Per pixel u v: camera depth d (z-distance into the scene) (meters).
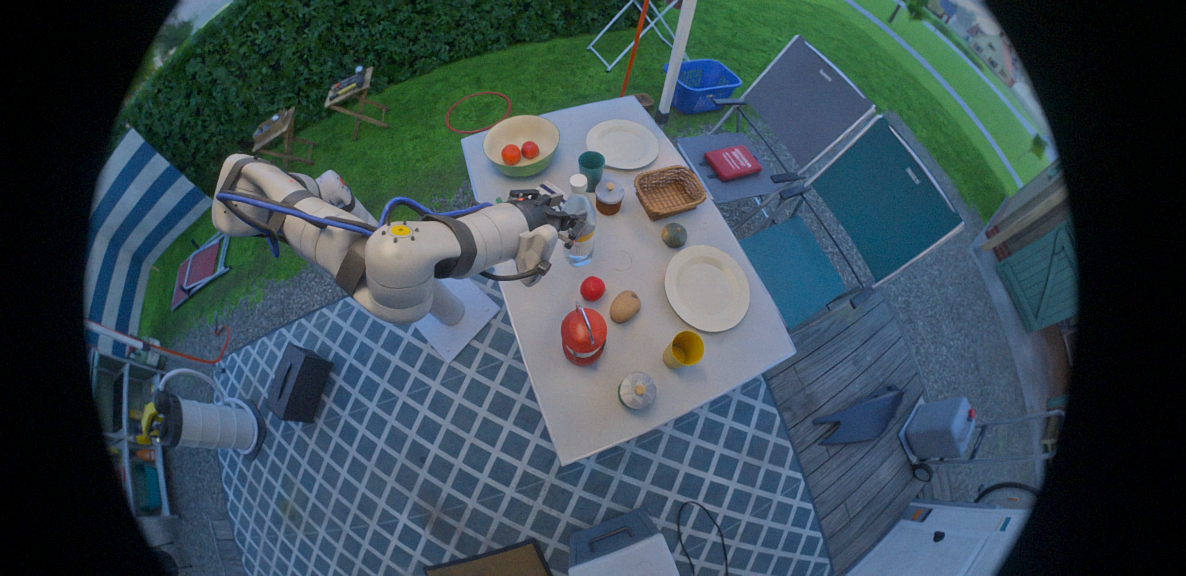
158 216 1.328
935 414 1.115
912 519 1.001
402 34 1.971
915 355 1.453
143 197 1.095
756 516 1.189
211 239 1.694
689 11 0.730
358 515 1.154
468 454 1.304
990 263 1.767
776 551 1.112
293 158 1.828
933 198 0.666
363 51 1.915
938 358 1.423
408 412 1.360
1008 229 1.342
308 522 1.101
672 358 0.675
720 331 0.789
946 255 1.761
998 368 1.365
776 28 3.032
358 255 0.268
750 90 1.205
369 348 1.467
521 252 0.400
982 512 0.602
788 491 1.223
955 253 1.778
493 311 1.536
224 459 1.148
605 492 1.255
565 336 0.619
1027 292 1.376
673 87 1.019
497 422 1.361
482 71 2.329
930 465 1.178
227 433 1.010
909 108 2.675
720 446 1.321
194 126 1.352
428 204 1.792
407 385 1.407
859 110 0.814
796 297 1.114
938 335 1.498
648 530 0.943
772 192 1.291
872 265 0.912
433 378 1.424
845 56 2.990
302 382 1.214
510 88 2.213
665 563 0.824
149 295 1.547
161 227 1.419
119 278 1.075
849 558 1.045
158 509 0.775
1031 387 1.240
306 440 1.267
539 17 2.301
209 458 1.130
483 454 1.307
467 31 2.160
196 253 1.635
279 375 1.168
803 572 1.049
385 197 1.822
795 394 1.409
